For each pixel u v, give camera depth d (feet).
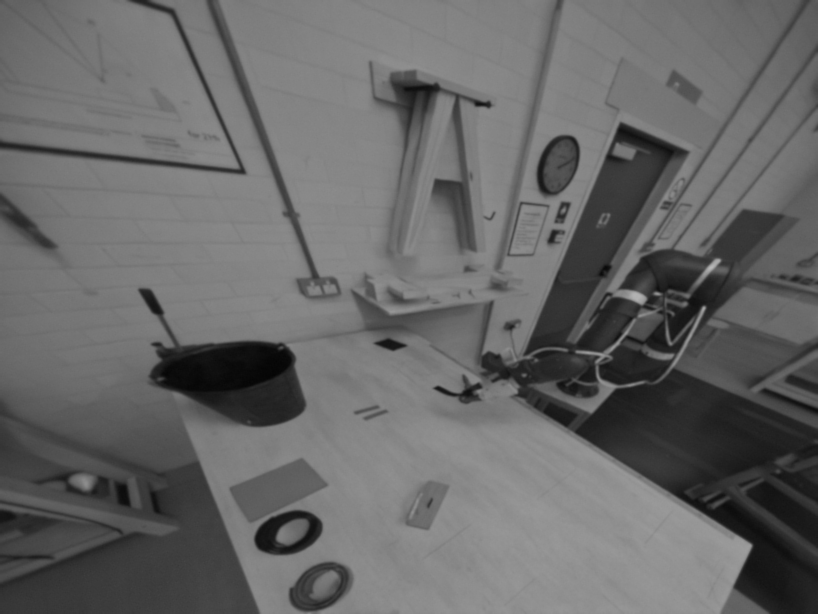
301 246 3.428
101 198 2.361
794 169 9.949
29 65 1.809
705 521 2.666
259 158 2.683
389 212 3.684
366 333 4.716
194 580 3.753
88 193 2.307
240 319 3.677
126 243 2.629
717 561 2.380
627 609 2.020
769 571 4.817
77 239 2.455
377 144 3.087
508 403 3.711
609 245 7.649
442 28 2.694
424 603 1.900
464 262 4.997
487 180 4.083
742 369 11.050
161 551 3.962
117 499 3.862
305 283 3.669
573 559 2.247
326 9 2.264
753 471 4.849
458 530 2.315
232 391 2.212
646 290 2.332
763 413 8.727
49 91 1.905
